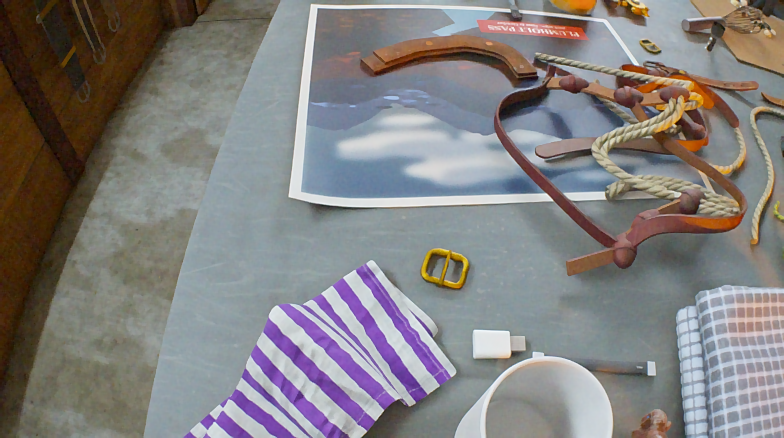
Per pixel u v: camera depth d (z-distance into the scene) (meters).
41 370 1.161
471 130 0.474
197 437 0.286
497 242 0.395
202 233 0.392
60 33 1.316
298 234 0.395
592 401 0.231
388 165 0.442
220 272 0.370
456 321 0.351
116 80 1.869
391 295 0.357
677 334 0.325
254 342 0.335
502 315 0.355
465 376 0.325
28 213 1.322
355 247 0.389
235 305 0.353
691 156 0.408
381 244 0.391
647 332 0.343
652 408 0.303
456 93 0.509
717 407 0.247
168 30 2.289
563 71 0.548
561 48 0.580
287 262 0.378
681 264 0.383
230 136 0.462
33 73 1.256
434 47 0.546
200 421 0.294
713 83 0.568
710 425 0.248
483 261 0.384
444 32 0.585
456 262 0.383
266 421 0.296
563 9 0.644
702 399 0.276
